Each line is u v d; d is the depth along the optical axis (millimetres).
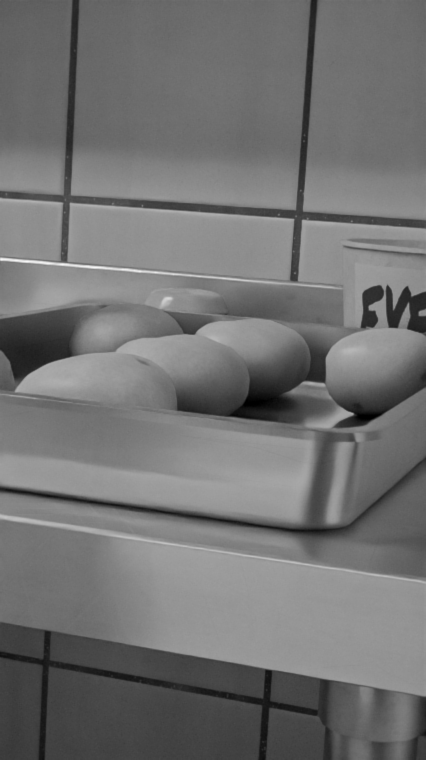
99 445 601
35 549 578
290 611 545
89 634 574
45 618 580
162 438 591
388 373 828
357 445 576
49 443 609
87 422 601
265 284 1131
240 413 844
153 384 660
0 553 583
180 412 583
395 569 536
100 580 570
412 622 530
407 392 831
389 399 832
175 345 759
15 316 901
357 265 980
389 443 632
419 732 573
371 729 565
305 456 571
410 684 533
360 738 566
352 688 566
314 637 543
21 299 1202
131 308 918
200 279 1148
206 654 559
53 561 576
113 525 576
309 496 575
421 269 951
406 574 530
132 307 923
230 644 555
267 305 1132
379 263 964
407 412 618
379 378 829
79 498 613
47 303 1195
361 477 588
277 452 575
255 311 1136
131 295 1169
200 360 754
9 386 714
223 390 763
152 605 564
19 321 906
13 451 616
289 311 1127
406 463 684
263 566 547
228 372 771
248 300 1137
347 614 538
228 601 553
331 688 574
